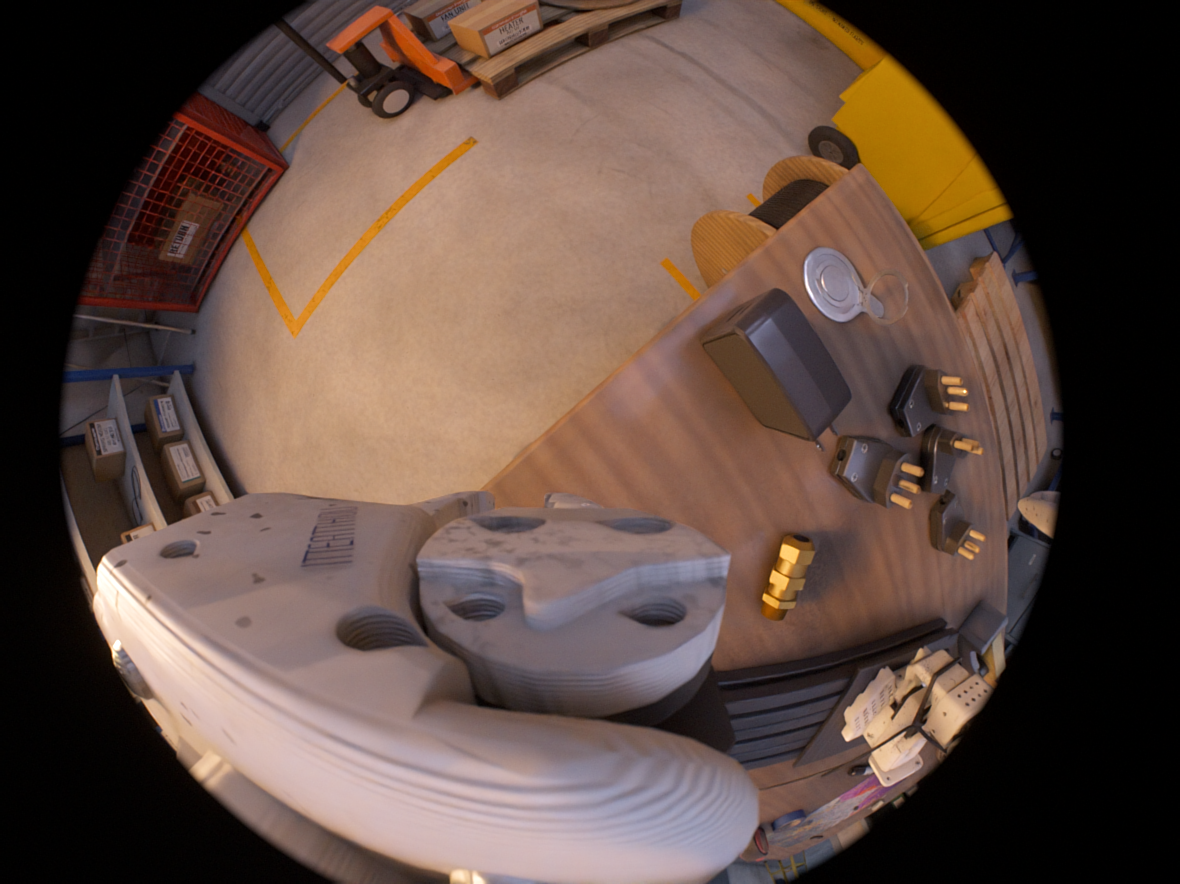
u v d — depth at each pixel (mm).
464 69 823
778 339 140
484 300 1053
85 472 597
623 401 218
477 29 622
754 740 207
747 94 838
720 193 933
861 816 285
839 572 219
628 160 946
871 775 256
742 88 834
